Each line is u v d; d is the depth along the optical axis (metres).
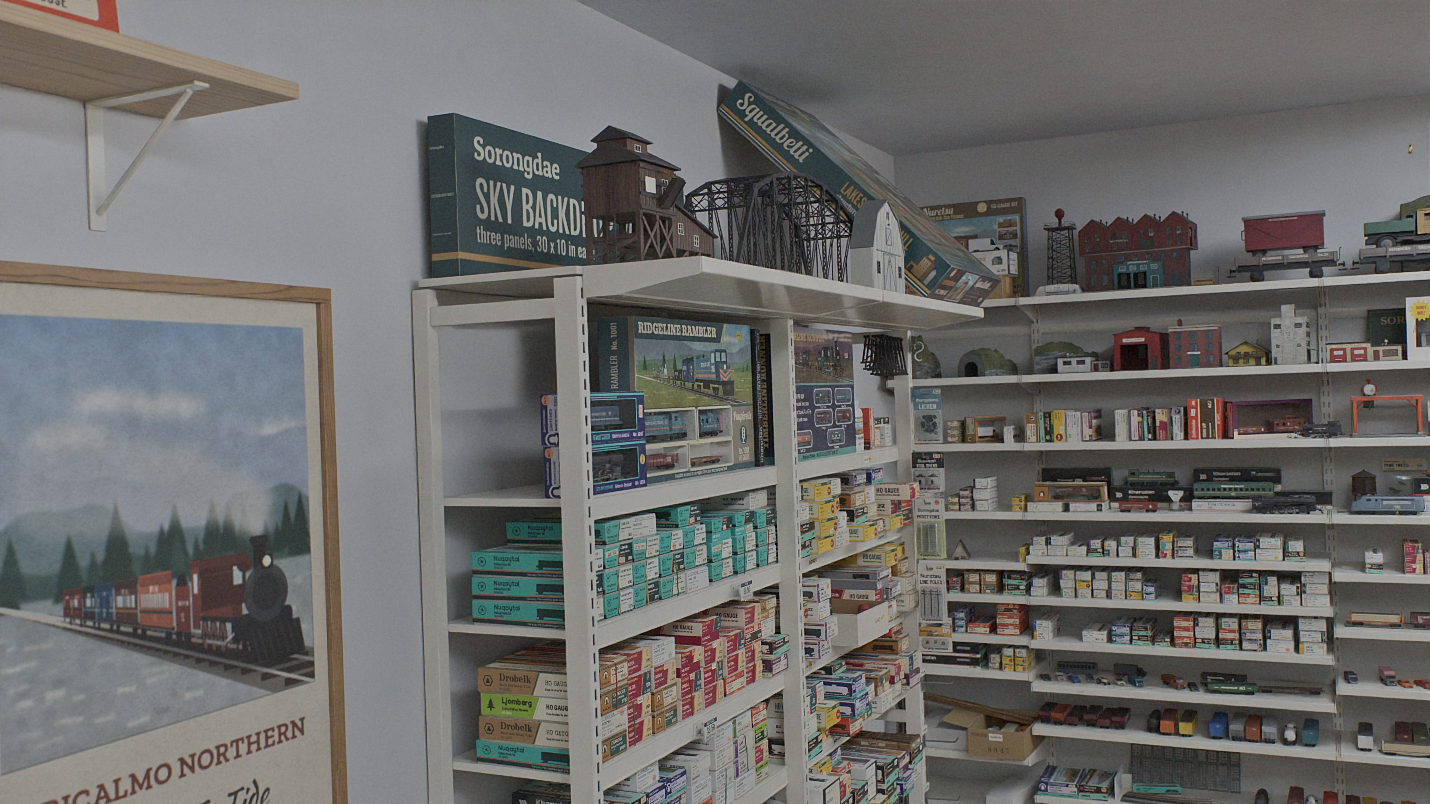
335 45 1.876
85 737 1.461
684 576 2.229
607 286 1.864
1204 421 3.605
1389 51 3.089
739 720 2.415
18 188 1.415
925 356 4.020
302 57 1.814
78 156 1.484
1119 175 3.939
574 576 1.878
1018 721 3.938
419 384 2.001
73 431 1.460
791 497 2.590
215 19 1.674
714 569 2.340
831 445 2.905
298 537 1.769
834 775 2.794
